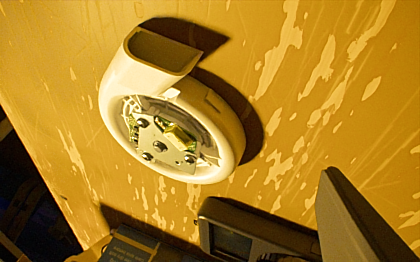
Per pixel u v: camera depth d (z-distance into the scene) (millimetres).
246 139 182
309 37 125
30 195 2281
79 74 201
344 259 66
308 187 191
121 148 247
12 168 2535
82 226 446
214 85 163
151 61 165
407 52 115
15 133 2017
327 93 140
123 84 163
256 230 227
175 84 159
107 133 239
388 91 128
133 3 147
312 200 198
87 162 289
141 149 194
